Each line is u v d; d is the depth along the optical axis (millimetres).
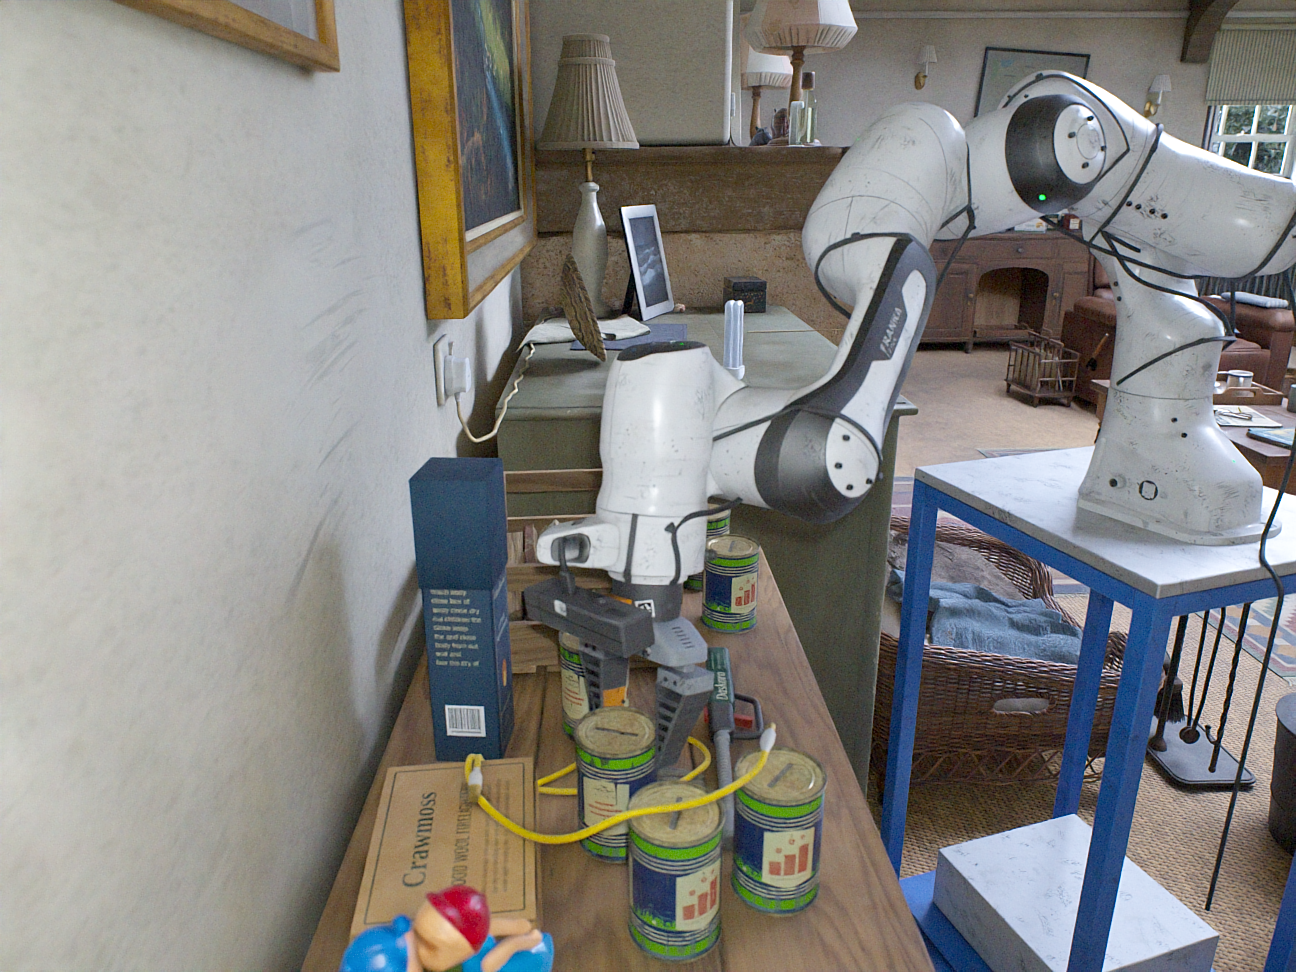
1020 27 6747
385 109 1004
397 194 1055
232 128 592
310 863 722
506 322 2157
